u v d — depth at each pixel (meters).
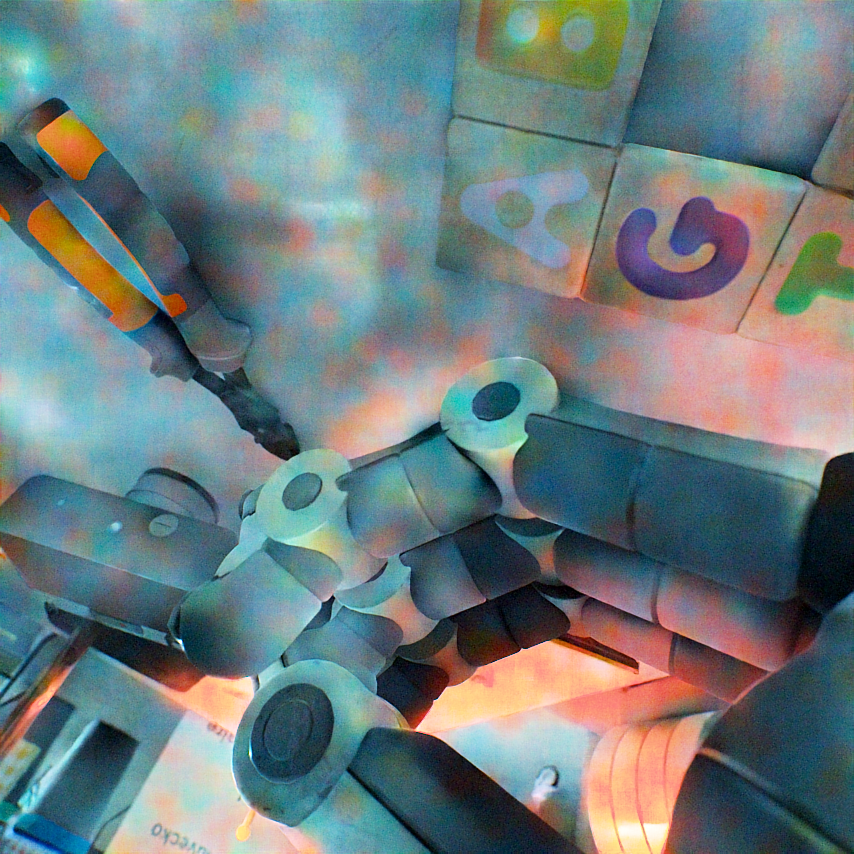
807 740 0.067
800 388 0.240
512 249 0.228
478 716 0.521
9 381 0.394
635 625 0.147
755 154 0.193
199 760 1.655
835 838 0.059
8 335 0.363
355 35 0.204
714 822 0.069
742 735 0.074
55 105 0.228
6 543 0.369
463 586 0.141
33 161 0.275
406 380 0.296
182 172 0.257
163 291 0.270
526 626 0.161
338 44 0.207
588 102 0.189
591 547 0.129
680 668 0.143
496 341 0.267
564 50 0.183
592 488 0.104
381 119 0.219
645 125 0.197
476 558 0.139
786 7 0.168
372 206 0.242
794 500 0.087
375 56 0.206
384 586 0.141
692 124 0.193
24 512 0.369
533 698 0.469
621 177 0.200
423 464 0.118
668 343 0.244
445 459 0.118
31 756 2.029
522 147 0.203
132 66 0.233
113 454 0.415
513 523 0.138
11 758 1.995
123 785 5.123
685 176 0.194
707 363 0.245
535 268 0.230
